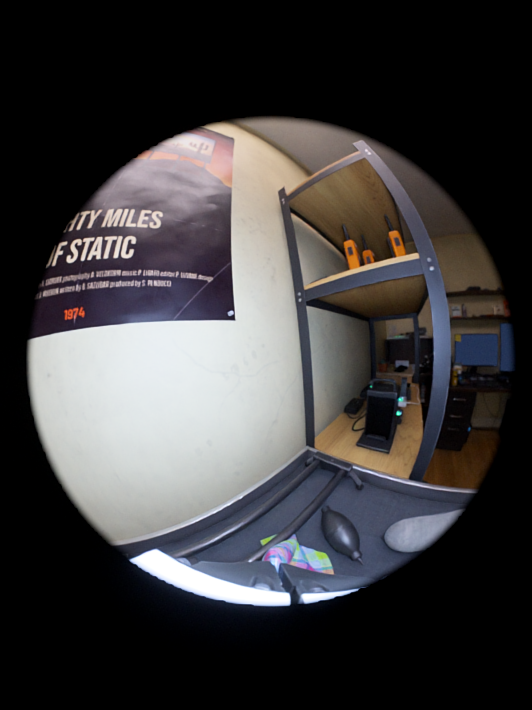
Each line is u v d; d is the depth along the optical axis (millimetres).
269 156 372
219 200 263
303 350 429
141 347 201
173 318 235
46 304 72
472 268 708
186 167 179
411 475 219
